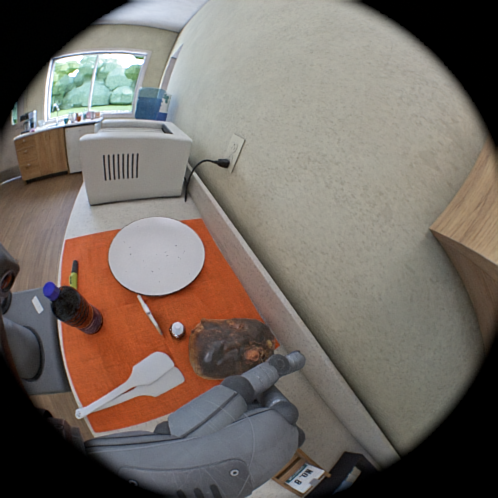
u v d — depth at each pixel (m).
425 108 0.065
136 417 0.115
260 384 0.055
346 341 0.243
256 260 0.378
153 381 0.179
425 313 0.122
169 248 0.404
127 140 0.310
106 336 0.196
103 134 0.262
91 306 0.181
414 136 0.102
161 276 0.339
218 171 0.500
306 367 0.283
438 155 0.081
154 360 0.212
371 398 0.170
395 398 0.122
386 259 0.180
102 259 0.295
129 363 0.186
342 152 0.203
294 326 0.301
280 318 0.331
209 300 0.359
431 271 0.119
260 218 0.388
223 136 0.444
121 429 0.080
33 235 0.652
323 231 0.265
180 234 0.449
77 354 0.135
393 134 0.127
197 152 0.609
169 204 0.542
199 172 0.618
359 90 0.134
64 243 0.251
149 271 0.333
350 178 0.205
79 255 0.263
